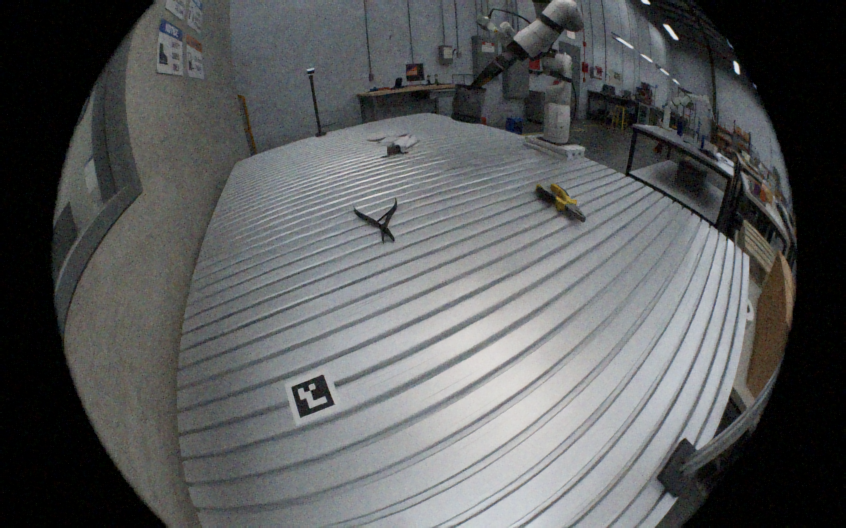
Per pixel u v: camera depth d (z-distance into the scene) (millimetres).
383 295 396
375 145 1066
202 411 234
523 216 556
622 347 284
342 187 733
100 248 211
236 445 210
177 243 572
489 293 385
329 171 856
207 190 938
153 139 449
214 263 497
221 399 263
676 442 158
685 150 1587
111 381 153
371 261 461
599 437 202
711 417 152
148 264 392
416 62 3795
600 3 4245
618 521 113
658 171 2427
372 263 456
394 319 360
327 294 415
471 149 934
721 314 271
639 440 183
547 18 421
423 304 378
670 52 7145
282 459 207
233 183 935
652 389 235
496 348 313
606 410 225
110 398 130
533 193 631
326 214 610
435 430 240
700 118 7944
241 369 305
